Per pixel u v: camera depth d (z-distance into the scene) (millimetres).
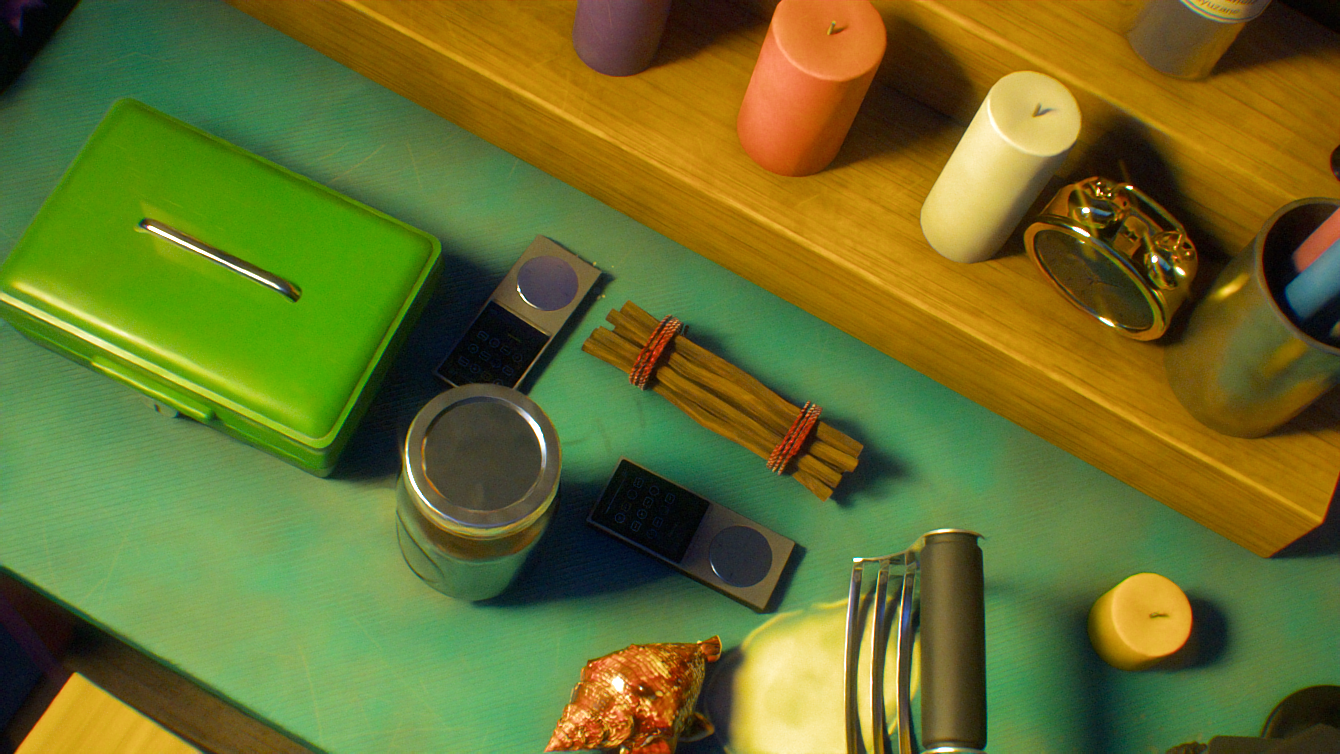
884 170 958
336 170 981
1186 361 911
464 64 941
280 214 891
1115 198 876
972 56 926
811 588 932
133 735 879
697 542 920
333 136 989
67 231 868
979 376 961
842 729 904
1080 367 930
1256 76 926
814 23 869
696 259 996
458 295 963
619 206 992
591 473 936
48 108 966
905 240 943
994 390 966
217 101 985
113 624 863
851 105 888
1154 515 982
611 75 951
